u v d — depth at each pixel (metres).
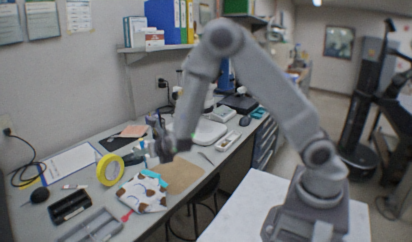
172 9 0.922
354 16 3.783
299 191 0.403
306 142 0.337
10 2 0.504
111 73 1.036
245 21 2.214
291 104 0.319
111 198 0.585
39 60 0.689
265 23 2.304
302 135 0.337
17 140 0.673
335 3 3.632
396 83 1.207
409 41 3.124
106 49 0.966
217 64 0.319
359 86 1.537
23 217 0.450
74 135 0.928
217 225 0.569
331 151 0.325
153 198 0.579
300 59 3.023
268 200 0.659
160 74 1.361
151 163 0.779
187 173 0.719
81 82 0.898
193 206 0.912
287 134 0.342
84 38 0.843
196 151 0.865
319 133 0.341
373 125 2.260
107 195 0.596
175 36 0.985
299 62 3.050
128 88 1.083
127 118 1.215
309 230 0.357
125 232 0.467
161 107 1.377
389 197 1.307
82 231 0.446
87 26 0.834
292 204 0.388
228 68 1.580
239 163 1.422
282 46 2.665
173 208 0.568
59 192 0.582
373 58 3.573
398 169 1.446
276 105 0.325
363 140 2.454
